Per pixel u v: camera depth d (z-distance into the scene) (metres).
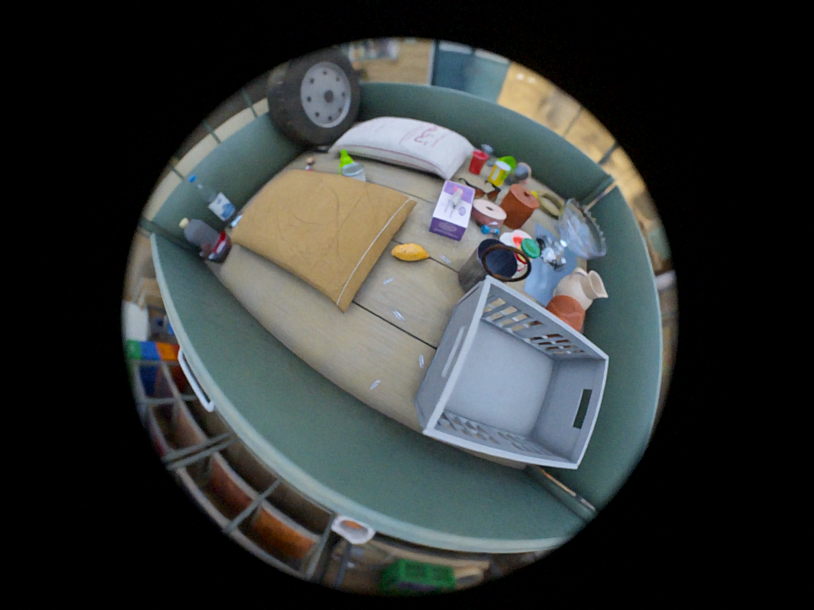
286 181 0.422
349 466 0.165
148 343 0.644
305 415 0.217
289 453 0.131
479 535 0.100
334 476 0.136
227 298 0.409
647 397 0.140
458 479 0.229
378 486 0.151
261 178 0.594
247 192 0.575
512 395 0.413
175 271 0.231
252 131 0.373
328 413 0.264
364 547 0.609
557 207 0.617
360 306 0.503
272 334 0.456
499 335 0.453
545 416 0.368
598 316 0.398
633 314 0.251
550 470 0.296
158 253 0.196
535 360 0.435
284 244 0.374
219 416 0.902
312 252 0.370
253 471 0.894
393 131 0.509
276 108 0.333
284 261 0.391
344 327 0.463
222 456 0.862
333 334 0.459
